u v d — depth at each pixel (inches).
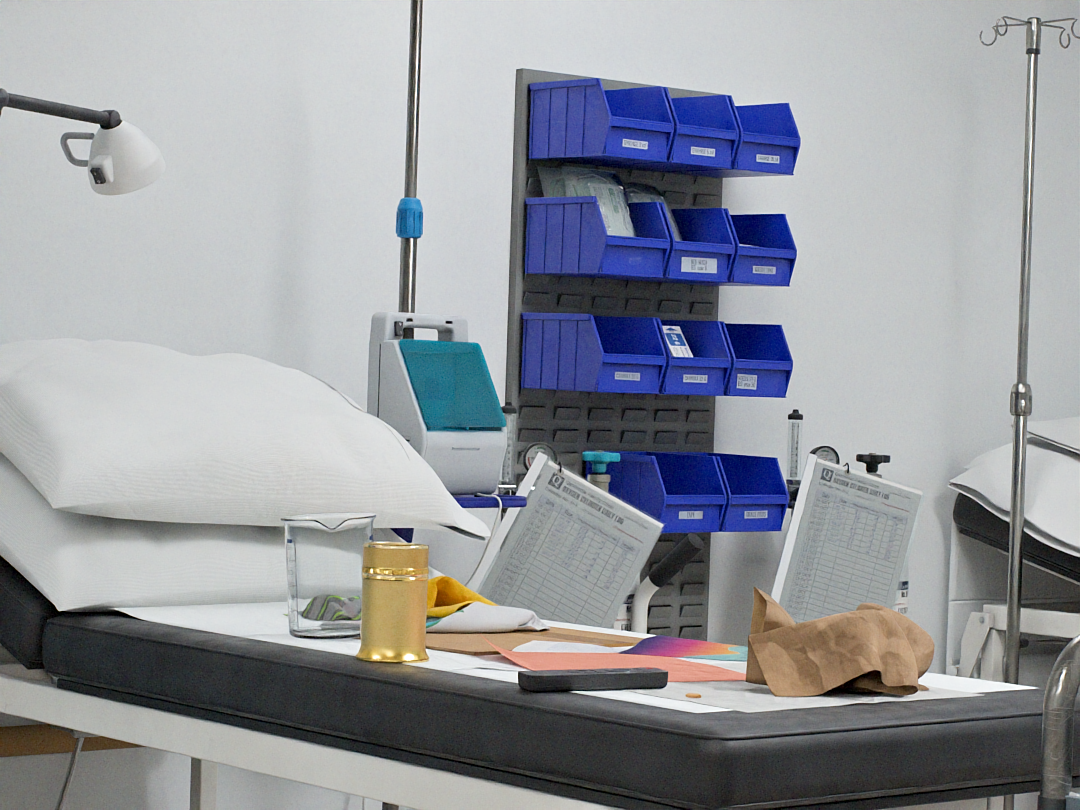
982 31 196.10
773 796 94.59
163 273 159.57
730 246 176.73
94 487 125.97
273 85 164.22
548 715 99.70
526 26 176.89
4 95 118.37
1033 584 209.39
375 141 169.27
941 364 203.83
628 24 182.62
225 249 162.32
